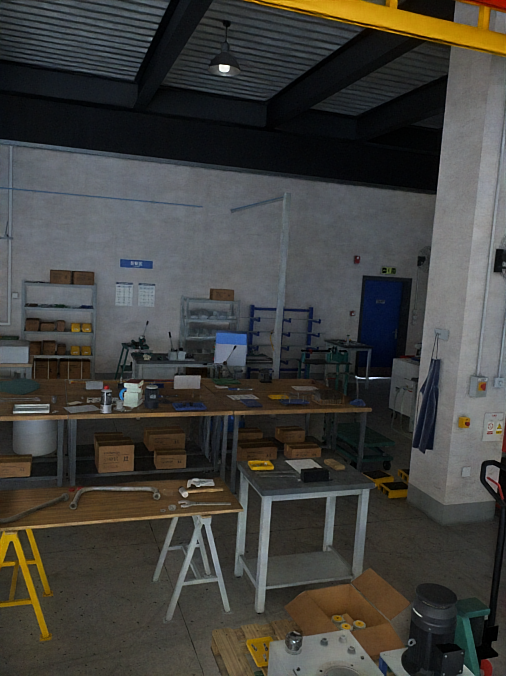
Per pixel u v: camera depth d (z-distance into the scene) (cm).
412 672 265.1
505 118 487.2
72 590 389.3
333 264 1165.9
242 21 715.8
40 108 959.5
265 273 1122.7
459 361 508.0
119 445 556.4
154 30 755.8
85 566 420.4
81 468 561.7
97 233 1014.5
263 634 335.9
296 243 1134.7
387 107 1019.8
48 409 517.4
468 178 501.1
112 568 420.0
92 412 518.0
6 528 319.8
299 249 1138.4
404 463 695.6
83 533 470.3
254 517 520.1
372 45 712.0
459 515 531.1
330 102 1033.1
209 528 361.8
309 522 516.7
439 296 535.7
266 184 1099.4
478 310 507.1
